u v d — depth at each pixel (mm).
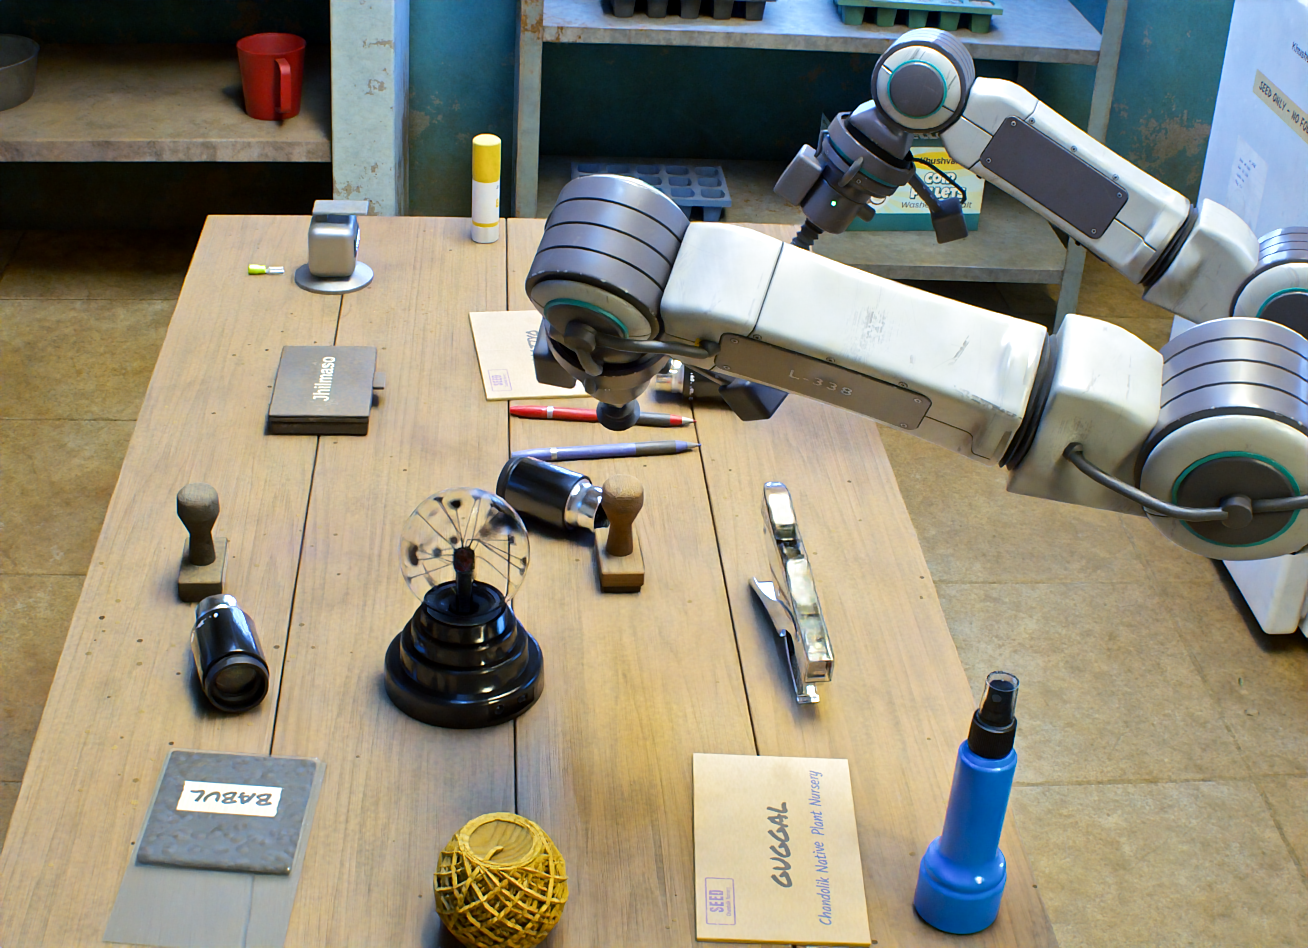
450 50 3379
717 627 1173
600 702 1100
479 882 886
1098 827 2171
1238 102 2549
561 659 1134
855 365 844
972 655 2464
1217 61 3497
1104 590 2617
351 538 1236
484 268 1618
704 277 851
